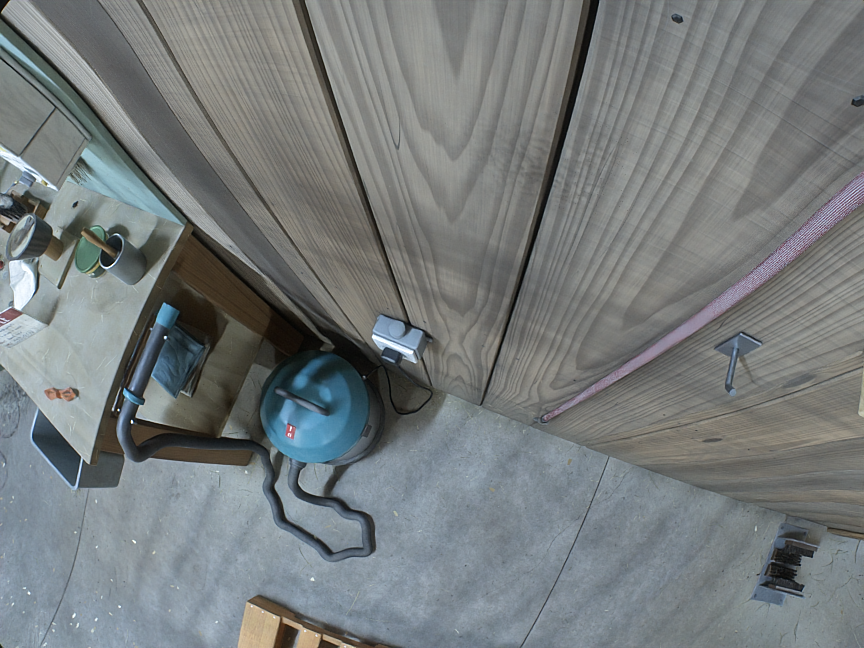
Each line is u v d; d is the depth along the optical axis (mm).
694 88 192
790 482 863
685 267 351
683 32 161
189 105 406
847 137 153
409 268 625
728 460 904
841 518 1050
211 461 1309
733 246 294
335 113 355
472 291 610
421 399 1613
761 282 266
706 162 237
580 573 1419
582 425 1173
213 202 683
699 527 1427
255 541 1495
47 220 902
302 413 1208
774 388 467
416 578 1446
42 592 1402
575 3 177
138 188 716
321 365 1267
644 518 1457
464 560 1457
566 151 292
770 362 417
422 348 947
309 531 1503
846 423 436
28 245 690
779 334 360
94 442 732
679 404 685
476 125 305
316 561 1472
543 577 1425
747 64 155
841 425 449
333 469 1560
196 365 1352
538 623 1375
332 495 1536
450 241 498
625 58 198
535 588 1415
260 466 1571
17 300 838
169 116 441
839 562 1297
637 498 1479
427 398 1613
